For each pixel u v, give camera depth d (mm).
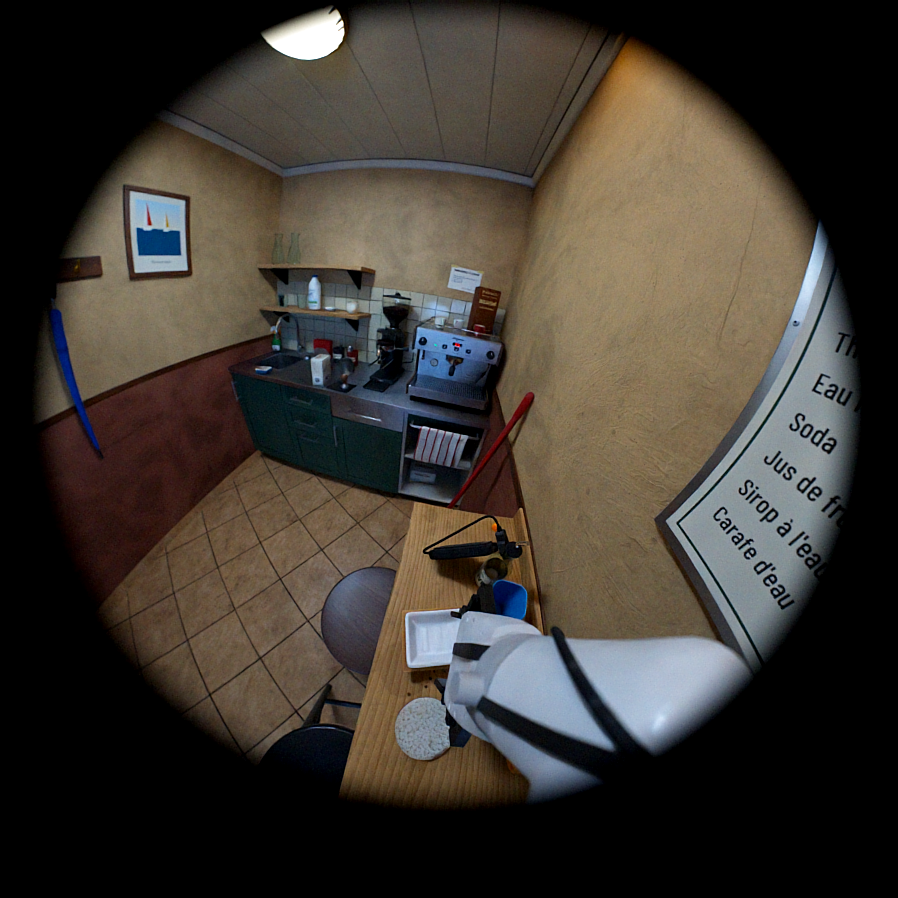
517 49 228
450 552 357
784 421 68
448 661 216
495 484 821
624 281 286
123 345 496
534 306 779
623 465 245
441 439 1189
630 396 258
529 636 96
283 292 1447
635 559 178
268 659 534
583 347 404
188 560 736
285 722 334
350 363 1342
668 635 100
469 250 1235
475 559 423
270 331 1504
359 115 571
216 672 382
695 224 142
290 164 922
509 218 1109
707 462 126
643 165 202
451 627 277
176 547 754
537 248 829
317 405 1256
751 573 62
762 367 91
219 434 1180
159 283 590
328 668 592
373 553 1194
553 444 459
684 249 165
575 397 408
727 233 107
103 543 365
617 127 237
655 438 203
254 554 950
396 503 1579
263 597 772
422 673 219
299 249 1290
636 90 150
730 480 101
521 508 514
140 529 581
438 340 1074
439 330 1069
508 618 140
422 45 246
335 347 1553
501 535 429
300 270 1367
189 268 709
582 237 434
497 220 1124
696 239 146
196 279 784
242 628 600
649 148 178
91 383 373
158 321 645
